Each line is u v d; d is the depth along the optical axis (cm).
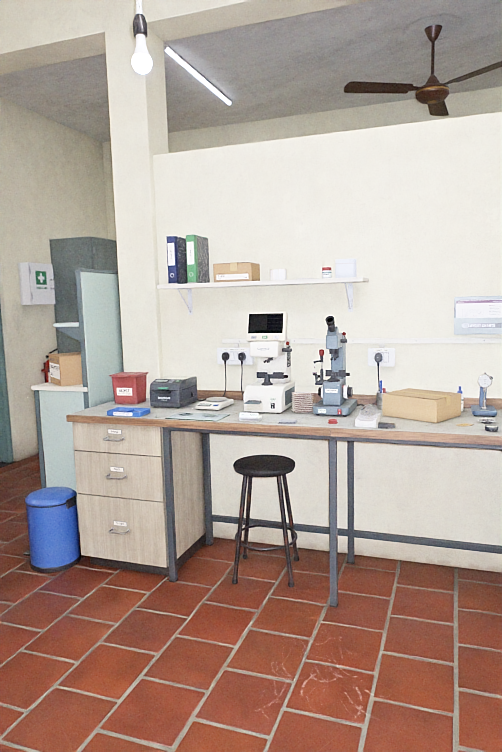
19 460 495.5
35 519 281.0
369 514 289.7
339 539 296.9
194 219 299.8
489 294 257.3
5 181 473.5
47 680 201.9
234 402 297.3
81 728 178.5
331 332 254.6
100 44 312.3
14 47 316.9
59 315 532.9
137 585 268.8
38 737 175.1
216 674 202.8
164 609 247.0
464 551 276.4
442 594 253.7
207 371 309.2
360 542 293.3
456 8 342.4
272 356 263.2
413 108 496.6
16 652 219.1
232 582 268.1
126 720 181.4
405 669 202.9
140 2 170.7
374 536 279.6
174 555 269.5
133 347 317.4
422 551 283.2
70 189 553.1
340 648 216.2
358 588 260.8
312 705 186.0
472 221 255.5
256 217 288.5
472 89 476.4
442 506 277.0
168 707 186.8
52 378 314.8
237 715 182.4
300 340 287.8
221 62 410.5
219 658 211.9
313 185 276.8
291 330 290.4
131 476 269.8
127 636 227.6
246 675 201.9
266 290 291.9
